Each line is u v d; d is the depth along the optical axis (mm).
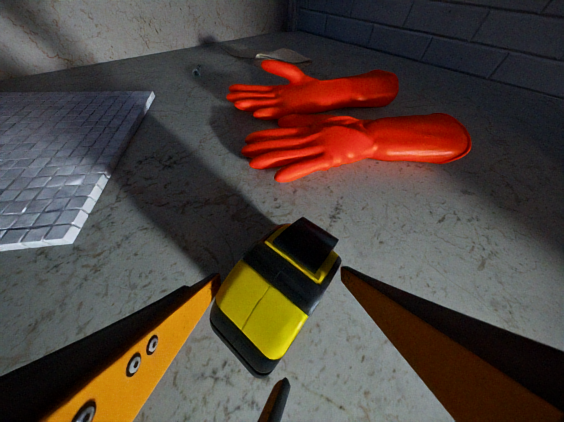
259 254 86
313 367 124
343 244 181
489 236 195
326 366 125
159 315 53
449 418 113
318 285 79
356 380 122
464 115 362
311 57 537
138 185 213
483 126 339
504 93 443
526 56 550
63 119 267
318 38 679
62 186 196
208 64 460
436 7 609
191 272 157
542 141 317
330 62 518
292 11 684
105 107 293
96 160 221
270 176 232
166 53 494
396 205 214
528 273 172
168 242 173
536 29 516
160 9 453
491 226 203
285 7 680
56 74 380
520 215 214
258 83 405
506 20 539
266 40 625
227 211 197
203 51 520
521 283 166
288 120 274
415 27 664
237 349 82
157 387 115
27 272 151
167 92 357
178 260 163
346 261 170
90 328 131
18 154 219
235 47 541
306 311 74
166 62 453
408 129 245
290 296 76
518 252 185
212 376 119
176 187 214
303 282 79
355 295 84
